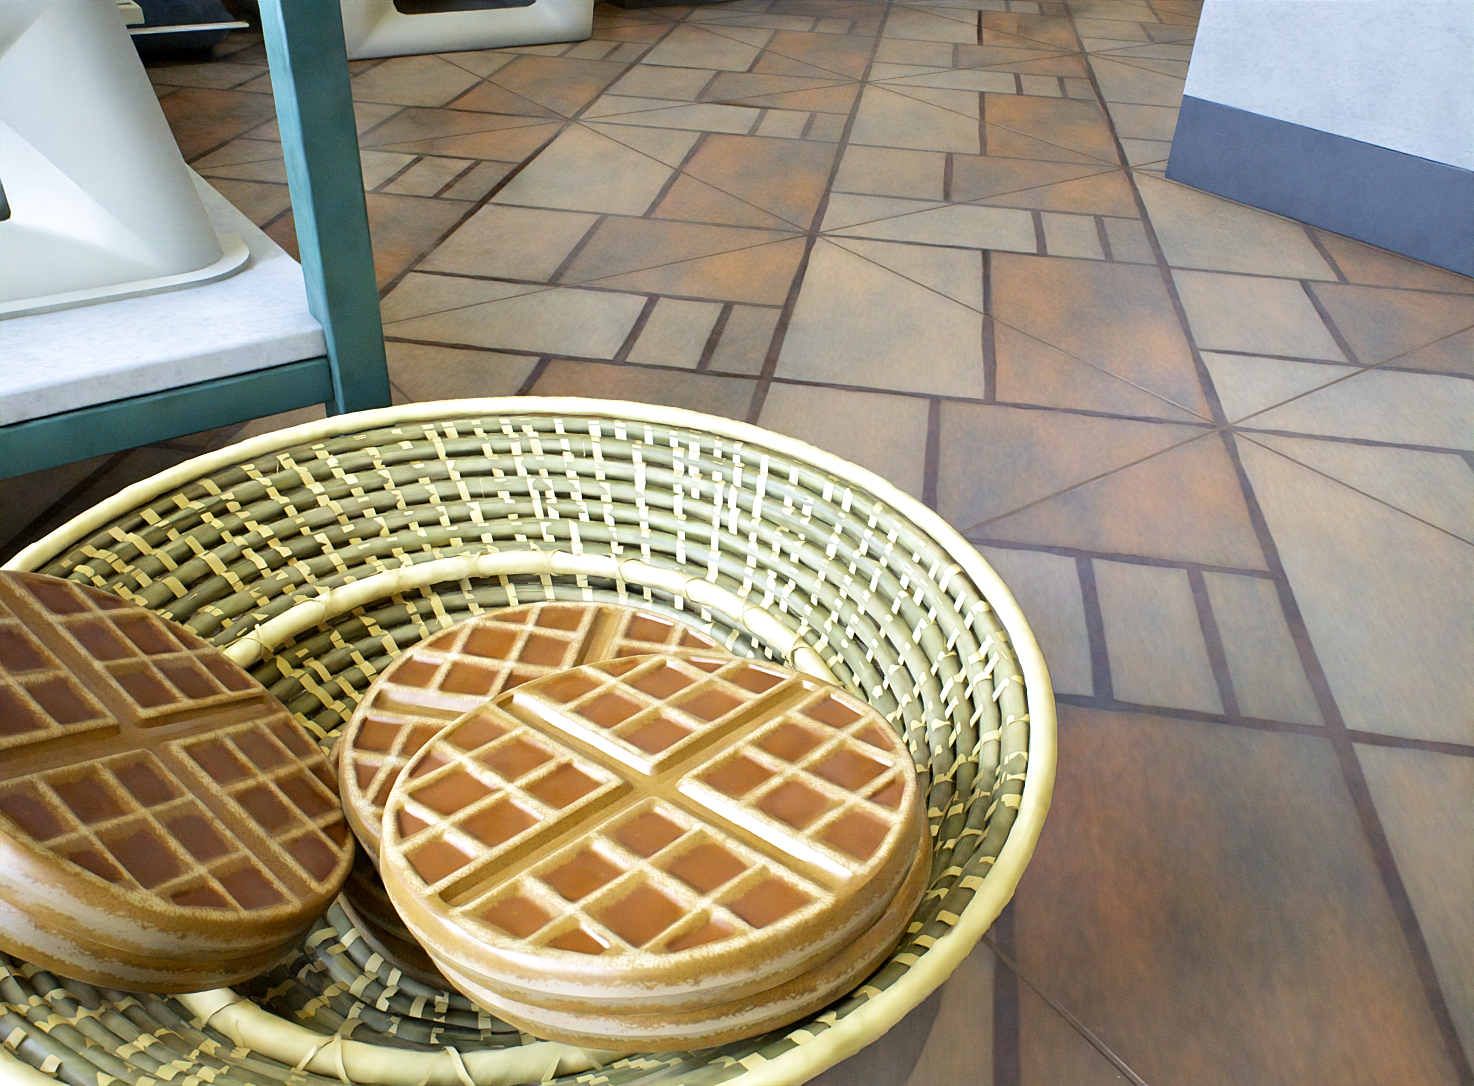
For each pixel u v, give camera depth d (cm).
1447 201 125.9
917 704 53.2
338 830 46.7
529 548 65.1
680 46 203.7
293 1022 45.0
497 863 37.1
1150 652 70.5
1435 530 83.4
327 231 61.5
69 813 36.8
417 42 187.7
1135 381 101.4
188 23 173.9
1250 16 136.8
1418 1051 49.2
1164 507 84.4
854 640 58.3
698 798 39.8
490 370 97.5
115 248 66.2
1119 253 127.6
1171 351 106.9
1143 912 54.5
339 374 65.5
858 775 40.5
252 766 45.8
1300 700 67.5
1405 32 124.3
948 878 41.9
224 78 171.8
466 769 41.6
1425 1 121.9
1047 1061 48.1
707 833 37.7
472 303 108.7
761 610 60.8
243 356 62.8
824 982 35.3
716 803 39.4
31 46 61.3
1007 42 219.2
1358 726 65.9
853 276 118.6
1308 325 113.4
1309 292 120.6
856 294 114.7
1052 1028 49.3
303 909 41.1
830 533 61.1
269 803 44.9
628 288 113.4
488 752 42.4
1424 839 59.1
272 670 58.5
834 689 45.2
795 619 60.9
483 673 52.9
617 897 35.2
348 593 60.7
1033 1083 47.2
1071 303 115.3
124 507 56.3
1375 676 69.6
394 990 48.2
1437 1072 48.4
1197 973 51.9
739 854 36.8
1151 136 168.4
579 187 137.9
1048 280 120.1
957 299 114.8
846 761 41.2
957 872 42.0
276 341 63.4
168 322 64.0
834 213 134.3
